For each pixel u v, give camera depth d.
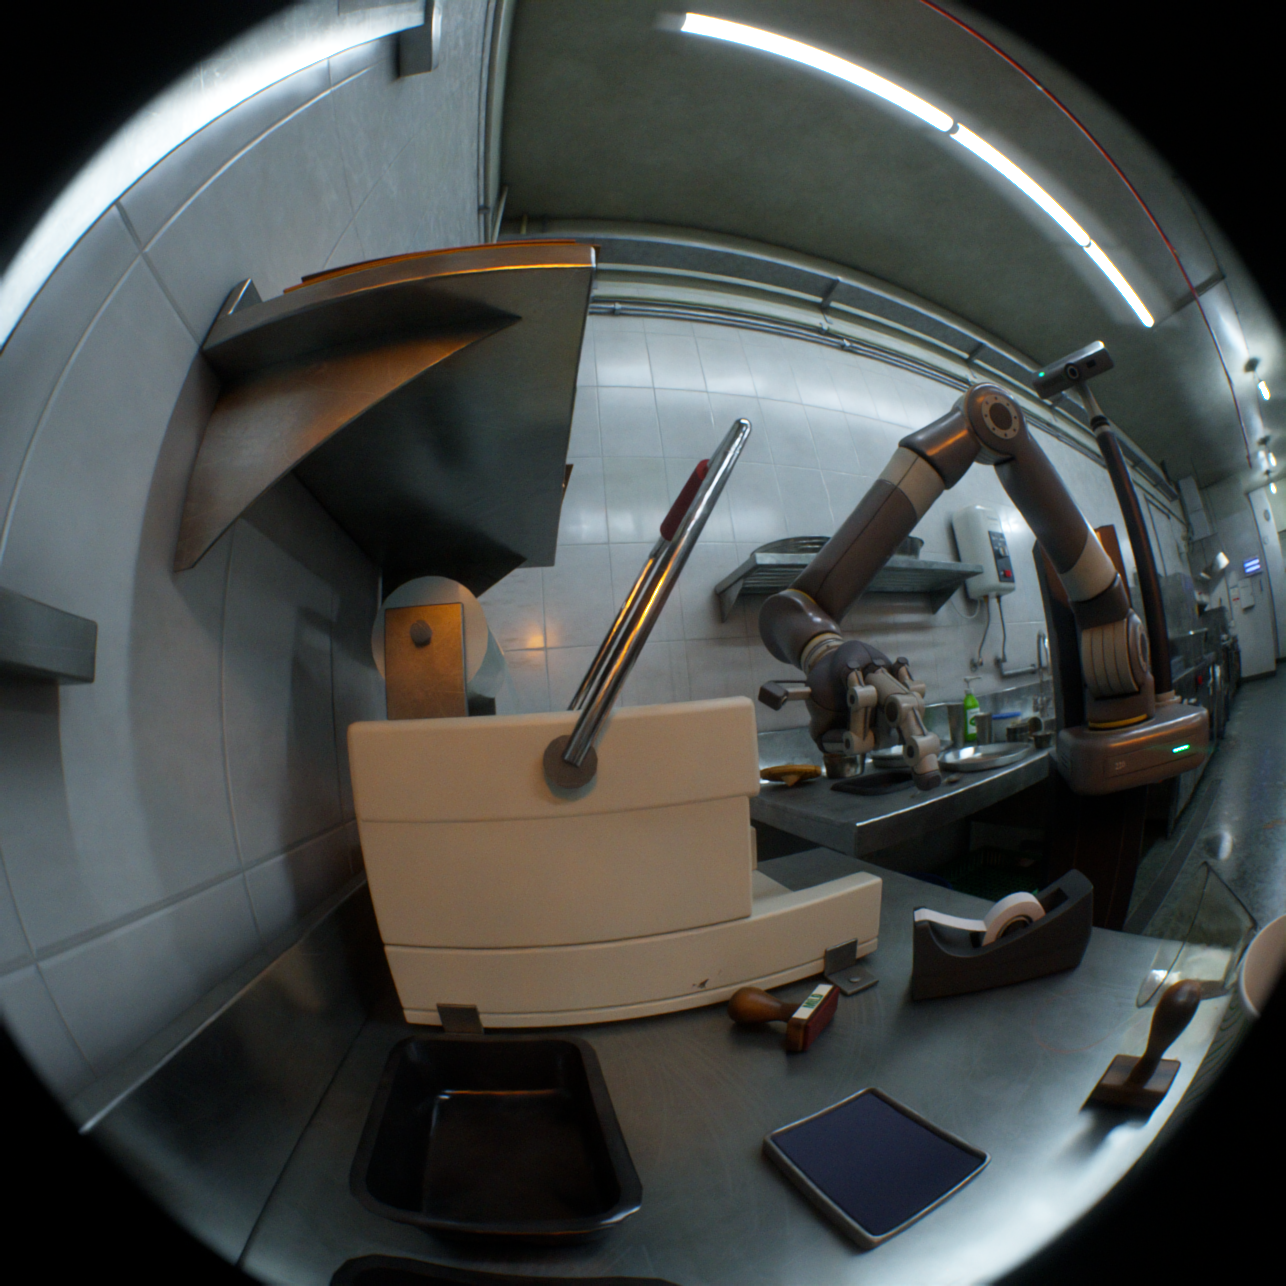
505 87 0.791
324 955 0.235
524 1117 0.172
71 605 0.090
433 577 0.362
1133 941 0.142
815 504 1.665
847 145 1.078
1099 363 0.408
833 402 1.768
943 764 1.083
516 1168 0.125
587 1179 0.120
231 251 0.136
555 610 1.464
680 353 1.678
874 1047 0.199
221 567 0.230
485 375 0.270
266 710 0.289
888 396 1.846
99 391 0.079
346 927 0.285
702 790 0.318
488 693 0.486
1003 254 1.444
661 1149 0.145
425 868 0.283
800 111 0.926
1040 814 1.160
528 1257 0.058
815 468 1.691
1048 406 2.268
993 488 1.903
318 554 0.398
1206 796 1.103
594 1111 0.149
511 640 1.432
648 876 0.306
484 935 0.282
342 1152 0.102
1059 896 0.216
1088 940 0.168
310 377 0.198
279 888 0.254
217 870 0.185
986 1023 0.171
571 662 1.451
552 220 1.728
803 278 1.703
